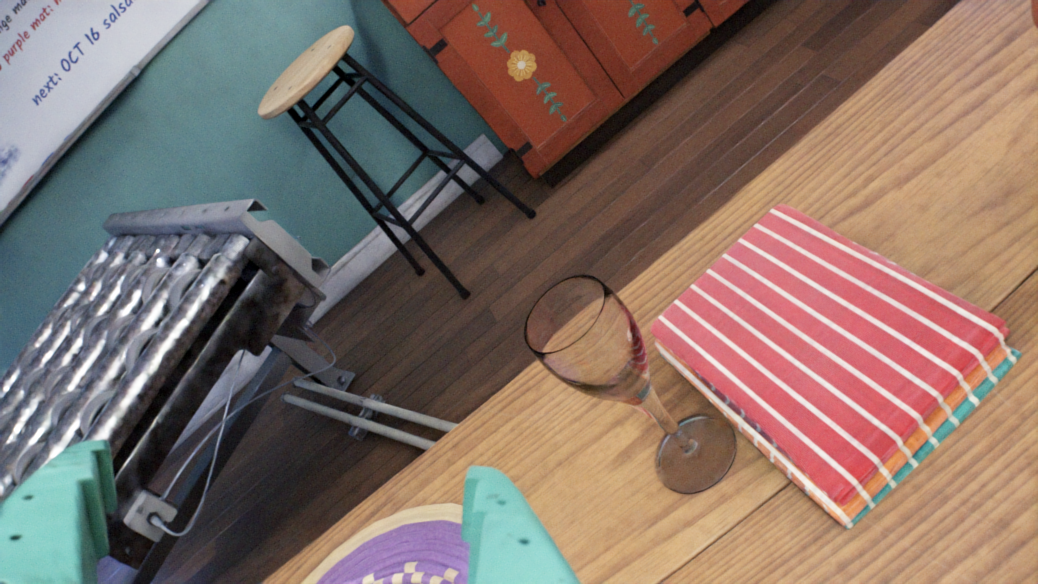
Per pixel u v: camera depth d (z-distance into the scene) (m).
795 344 0.390
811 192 0.484
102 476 0.108
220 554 2.085
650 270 0.536
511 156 2.530
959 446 0.321
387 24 2.253
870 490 0.324
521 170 2.421
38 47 1.964
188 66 2.138
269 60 2.202
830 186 0.476
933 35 0.501
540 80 1.992
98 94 2.082
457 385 1.901
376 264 2.619
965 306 0.338
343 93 2.318
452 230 2.453
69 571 0.077
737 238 0.501
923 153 0.442
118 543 1.108
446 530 0.488
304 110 1.835
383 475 1.852
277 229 1.281
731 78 2.016
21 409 1.416
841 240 0.414
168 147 2.235
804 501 0.354
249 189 2.377
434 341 2.097
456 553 0.468
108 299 1.530
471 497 0.111
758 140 1.777
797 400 0.367
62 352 1.473
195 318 1.200
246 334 1.256
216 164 2.306
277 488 2.118
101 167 2.199
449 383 1.928
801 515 0.351
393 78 2.341
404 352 2.158
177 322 1.185
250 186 2.374
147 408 1.207
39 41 1.957
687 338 0.442
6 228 2.189
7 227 2.189
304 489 2.029
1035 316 0.333
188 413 1.188
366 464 1.926
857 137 0.488
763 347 0.402
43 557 0.079
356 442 2.018
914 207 0.422
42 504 0.090
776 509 0.361
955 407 0.325
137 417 1.141
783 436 0.359
